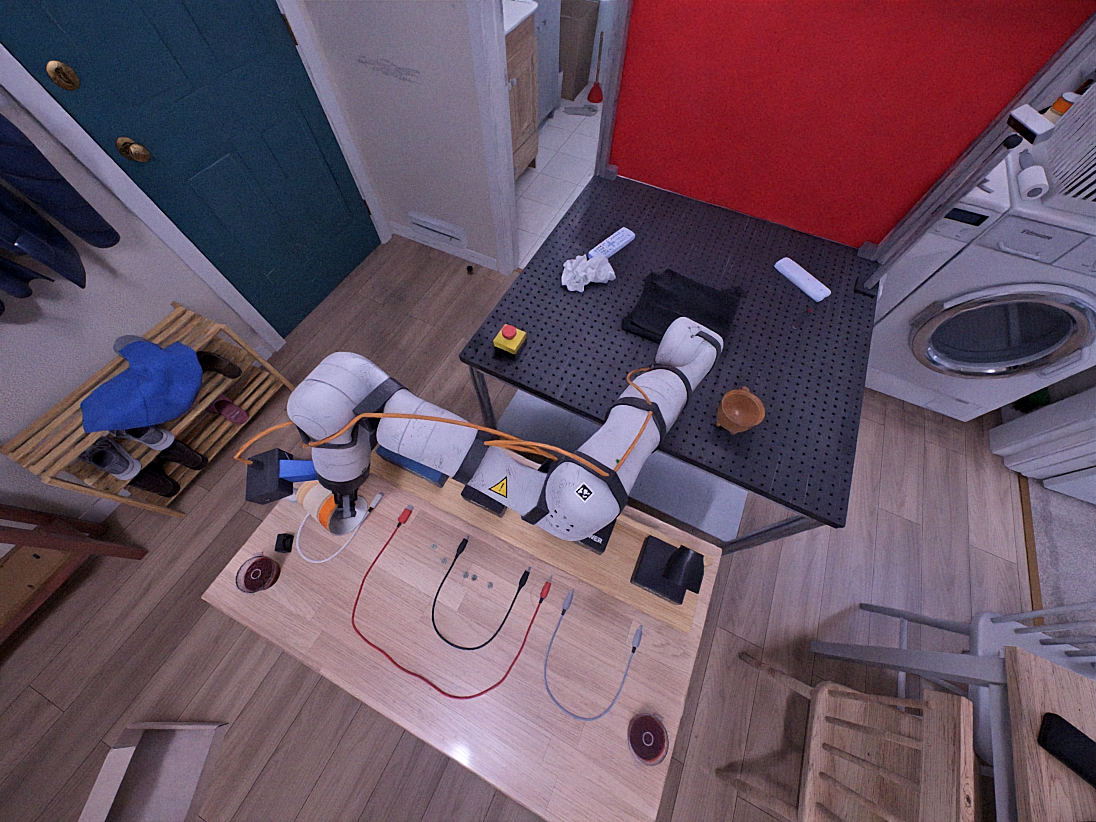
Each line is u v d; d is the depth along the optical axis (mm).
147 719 1331
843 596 1548
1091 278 1268
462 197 2009
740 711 1370
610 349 1104
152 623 1461
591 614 701
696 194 1415
